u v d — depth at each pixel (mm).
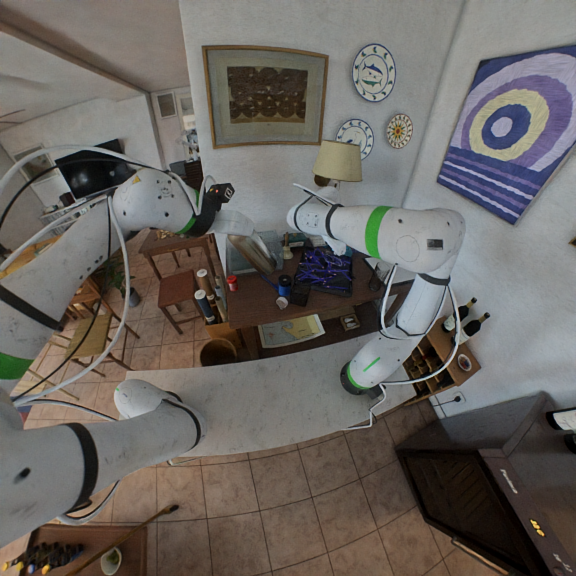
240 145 743
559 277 373
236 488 774
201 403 591
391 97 660
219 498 720
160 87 2215
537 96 278
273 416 577
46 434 98
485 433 441
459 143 635
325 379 677
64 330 1424
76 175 2551
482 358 732
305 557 506
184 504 665
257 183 938
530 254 469
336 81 593
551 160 314
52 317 177
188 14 313
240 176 885
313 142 802
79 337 956
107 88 1487
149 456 206
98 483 114
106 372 1204
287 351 1281
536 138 332
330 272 1015
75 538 326
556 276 382
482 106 457
